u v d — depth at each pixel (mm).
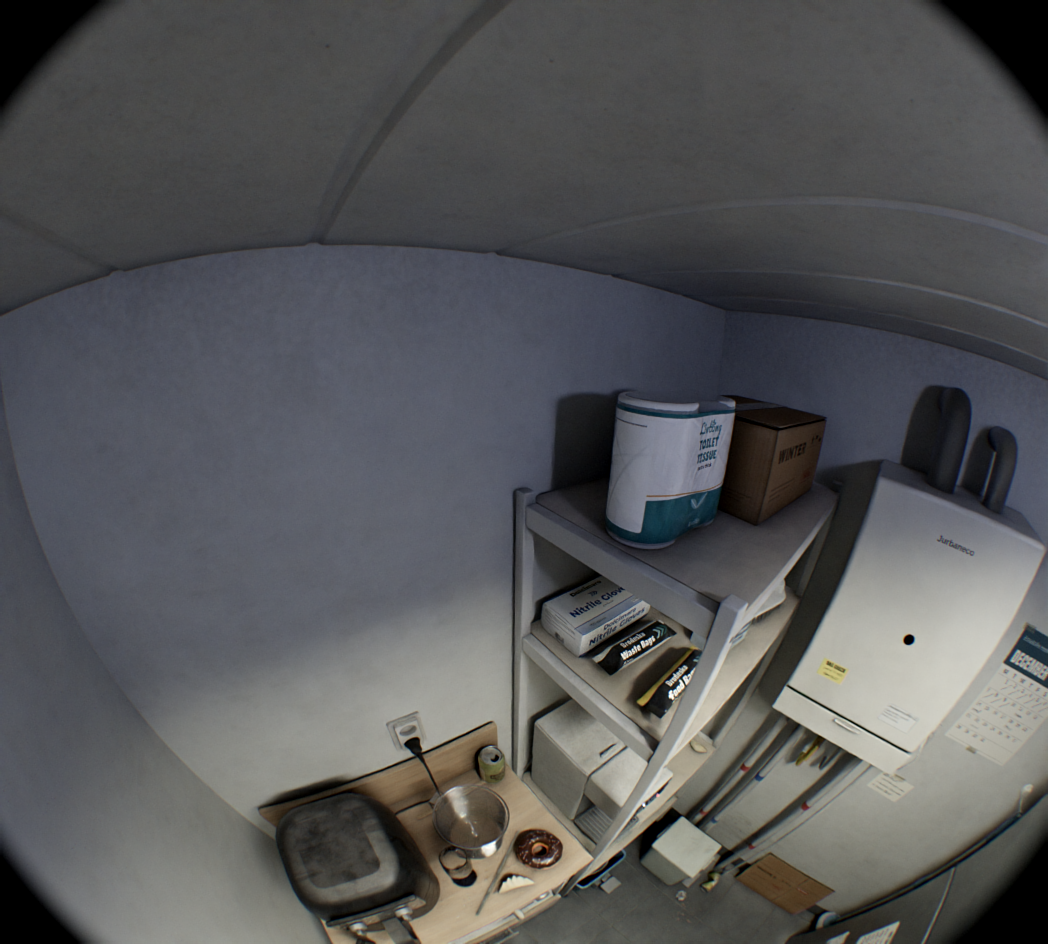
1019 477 322
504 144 174
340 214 272
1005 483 307
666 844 1049
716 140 138
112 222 125
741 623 375
